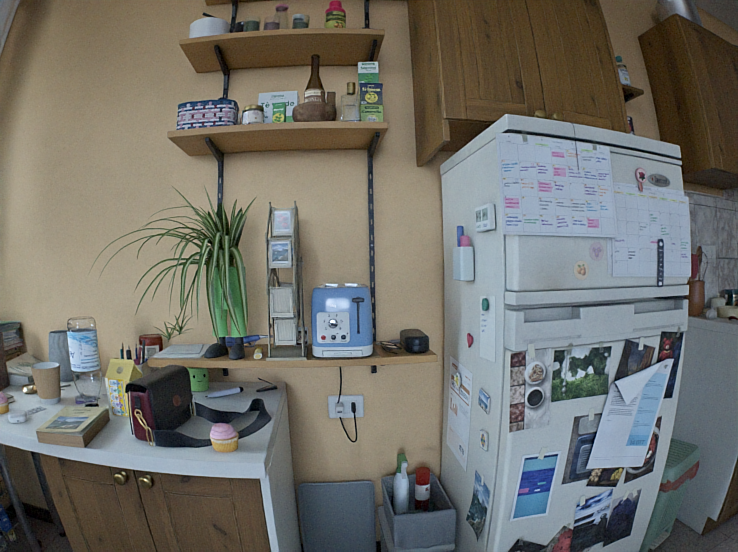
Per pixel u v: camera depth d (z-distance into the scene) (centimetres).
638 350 90.6
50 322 133.1
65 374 122.8
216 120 117.7
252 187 140.2
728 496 105.0
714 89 125.0
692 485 128.7
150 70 134.0
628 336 90.3
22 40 124.4
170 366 100.8
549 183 86.1
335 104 131.6
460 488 119.3
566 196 86.6
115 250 135.6
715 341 129.0
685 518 127.1
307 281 143.2
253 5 137.0
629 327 90.2
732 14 150.6
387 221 145.2
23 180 129.3
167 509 80.2
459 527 117.6
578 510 90.9
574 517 91.2
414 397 148.4
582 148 86.9
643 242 89.8
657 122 156.4
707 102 124.1
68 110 130.5
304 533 142.1
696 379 138.7
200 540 81.7
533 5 111.4
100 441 80.3
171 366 100.9
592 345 89.4
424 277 147.2
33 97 127.7
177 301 138.8
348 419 146.3
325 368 144.8
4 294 129.9
